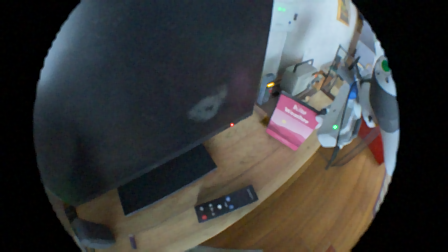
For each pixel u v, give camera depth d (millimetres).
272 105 534
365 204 577
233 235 672
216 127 397
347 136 171
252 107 436
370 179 707
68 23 53
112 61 141
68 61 94
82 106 146
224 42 218
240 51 251
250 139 482
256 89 376
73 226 145
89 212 300
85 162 205
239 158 440
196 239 294
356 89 173
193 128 340
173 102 251
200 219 310
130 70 165
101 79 145
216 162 434
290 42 584
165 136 302
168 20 146
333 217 632
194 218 331
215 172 414
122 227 295
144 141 274
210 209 326
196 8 152
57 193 167
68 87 114
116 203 341
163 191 365
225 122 406
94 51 115
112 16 100
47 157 120
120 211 327
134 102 203
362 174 771
